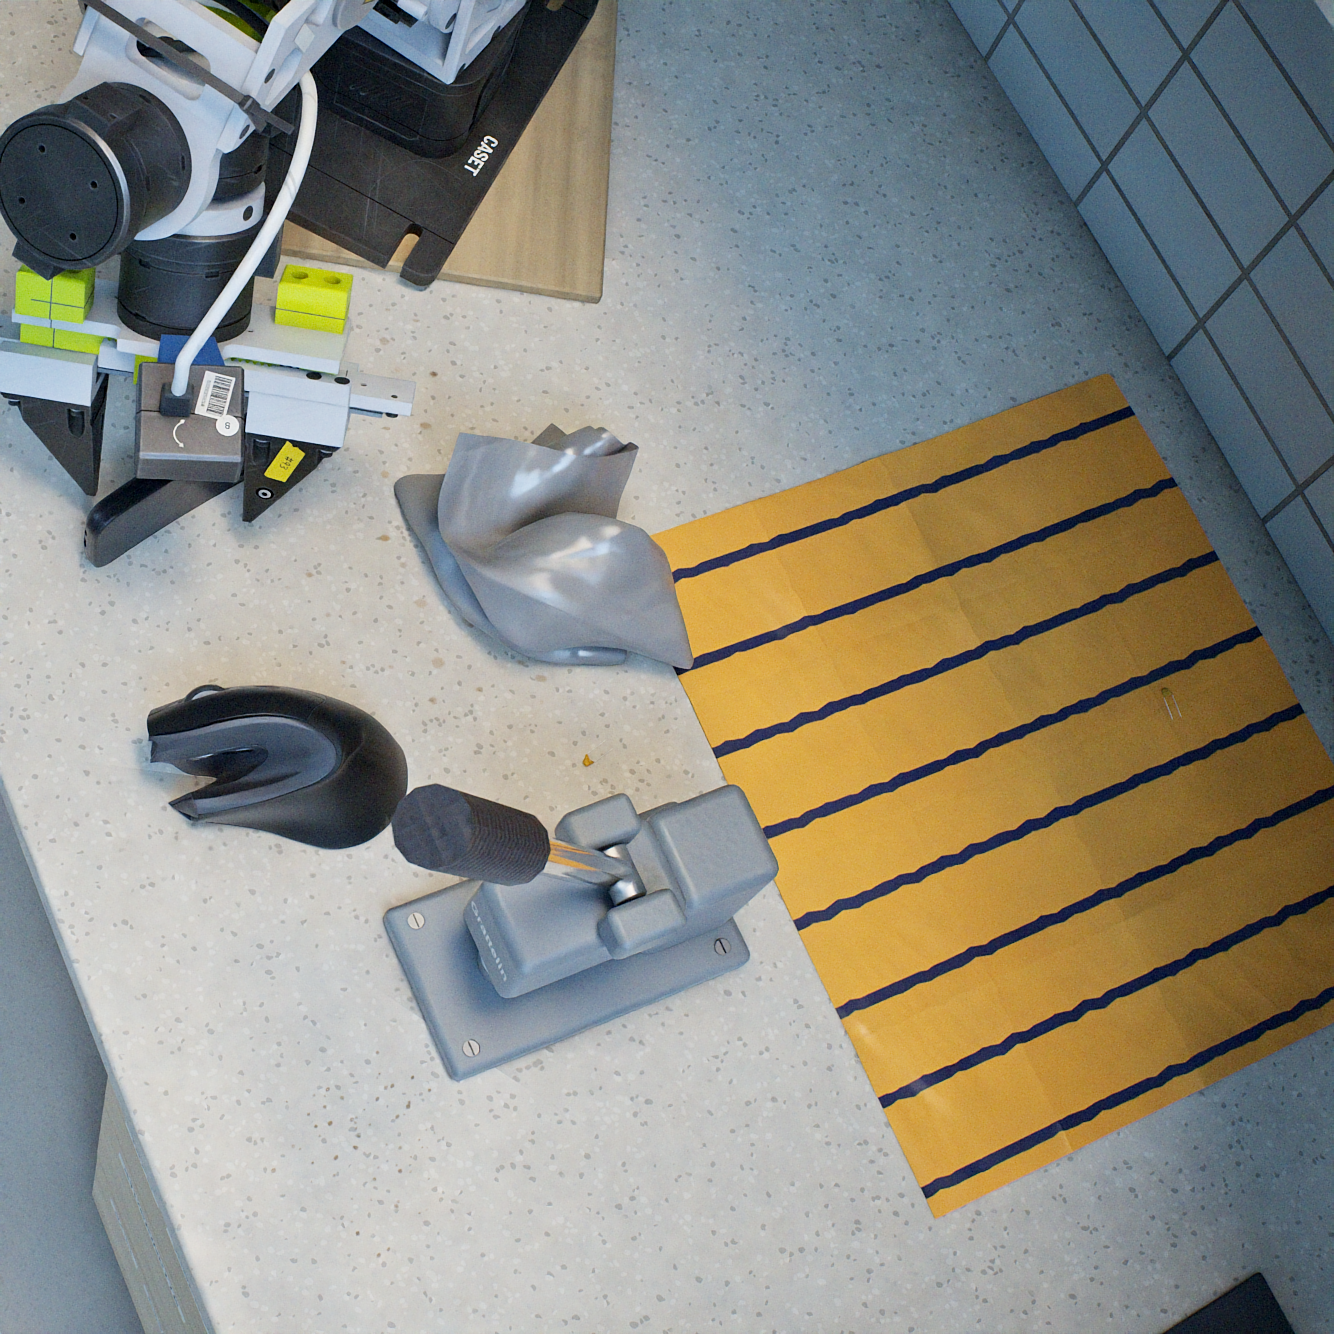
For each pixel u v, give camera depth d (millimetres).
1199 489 1105
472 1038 939
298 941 964
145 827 978
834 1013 972
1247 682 1060
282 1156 924
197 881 970
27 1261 1757
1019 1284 928
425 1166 928
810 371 1109
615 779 1009
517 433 1078
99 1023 940
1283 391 1054
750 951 981
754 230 1142
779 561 1062
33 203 833
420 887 979
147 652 1012
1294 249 1014
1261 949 1002
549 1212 924
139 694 1004
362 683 1016
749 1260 923
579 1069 952
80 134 808
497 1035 940
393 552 1045
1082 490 1096
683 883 888
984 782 1023
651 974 958
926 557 1069
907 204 1159
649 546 990
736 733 1023
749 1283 919
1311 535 1066
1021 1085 965
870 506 1079
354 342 1090
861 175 1164
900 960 985
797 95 1181
